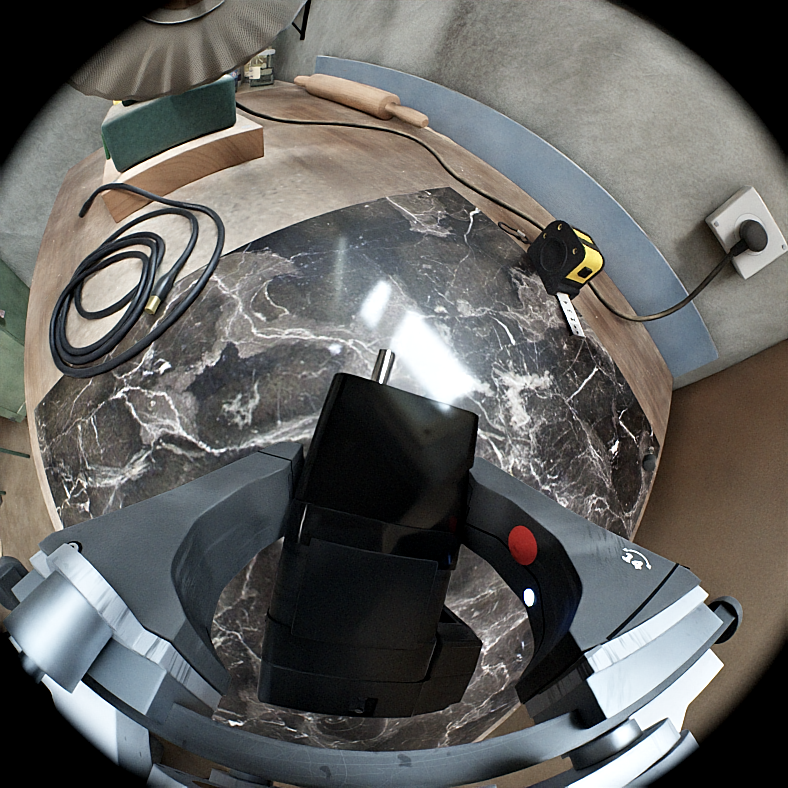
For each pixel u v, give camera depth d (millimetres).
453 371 165
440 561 74
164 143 117
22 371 401
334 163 217
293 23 190
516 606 128
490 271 208
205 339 131
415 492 80
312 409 136
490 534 73
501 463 154
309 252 167
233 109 136
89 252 118
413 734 83
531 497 70
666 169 140
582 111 166
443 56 204
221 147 156
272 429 128
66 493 75
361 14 162
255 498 65
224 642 84
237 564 57
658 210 187
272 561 108
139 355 116
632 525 171
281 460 79
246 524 62
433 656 65
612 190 221
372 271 175
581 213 268
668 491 192
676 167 127
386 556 71
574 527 54
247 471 68
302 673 52
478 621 120
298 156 211
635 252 240
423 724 87
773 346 114
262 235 165
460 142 316
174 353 123
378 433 83
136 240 129
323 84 271
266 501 69
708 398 211
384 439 83
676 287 215
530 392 177
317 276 162
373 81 296
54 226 104
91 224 124
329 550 67
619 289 292
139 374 113
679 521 153
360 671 56
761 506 71
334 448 78
